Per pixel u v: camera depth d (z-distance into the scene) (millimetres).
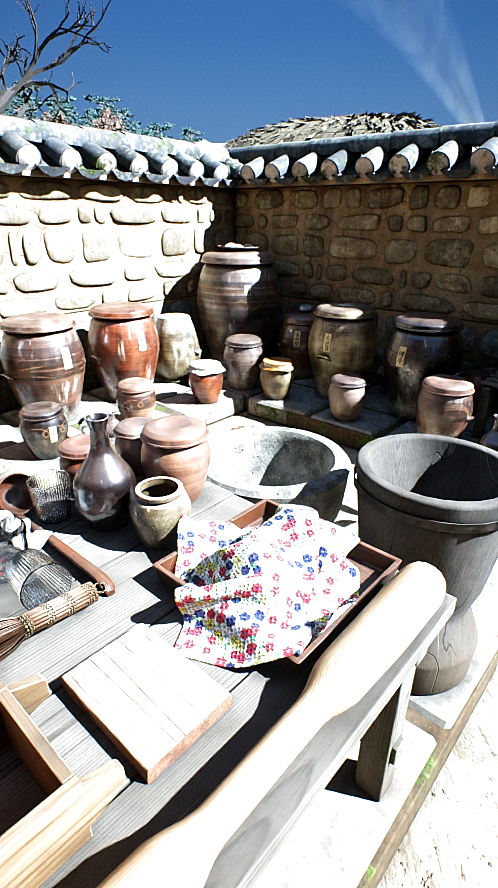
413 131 3003
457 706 1215
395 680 712
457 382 2426
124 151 3128
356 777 1033
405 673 743
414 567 811
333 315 2954
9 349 2572
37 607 774
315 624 789
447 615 845
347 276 3510
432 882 991
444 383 2421
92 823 522
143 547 988
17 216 2779
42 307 3033
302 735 576
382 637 685
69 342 2659
